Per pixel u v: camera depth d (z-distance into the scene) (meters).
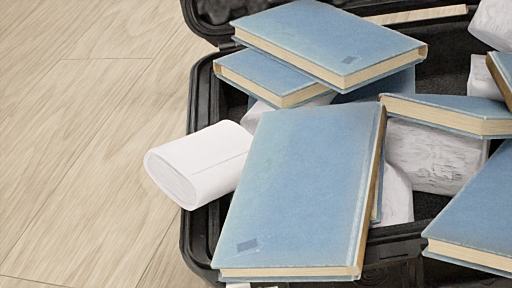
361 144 0.595
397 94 0.652
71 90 1.015
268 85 0.675
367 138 0.597
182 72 0.995
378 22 1.015
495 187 0.571
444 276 0.624
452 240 0.516
